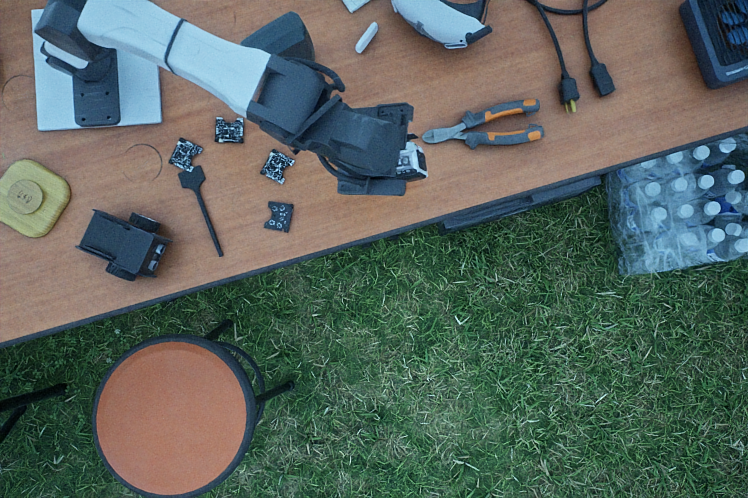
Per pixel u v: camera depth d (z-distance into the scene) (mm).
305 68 709
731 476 1729
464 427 1766
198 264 1069
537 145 1071
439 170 1072
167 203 1078
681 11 1069
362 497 1759
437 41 1057
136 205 1079
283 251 1068
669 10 1083
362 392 1779
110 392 1339
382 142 725
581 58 1080
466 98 1080
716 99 1070
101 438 1335
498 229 1804
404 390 1777
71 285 1071
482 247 1801
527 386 1770
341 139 713
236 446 1328
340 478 1750
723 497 1739
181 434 1328
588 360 1772
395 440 1768
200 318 1804
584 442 1757
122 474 1329
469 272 1797
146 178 1082
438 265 1800
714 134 1066
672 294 1771
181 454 1325
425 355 1769
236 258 1069
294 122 701
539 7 1073
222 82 683
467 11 1016
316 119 714
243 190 1077
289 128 699
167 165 1083
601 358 1772
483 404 1769
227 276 1067
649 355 1770
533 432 1761
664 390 1762
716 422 1753
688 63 1076
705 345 1769
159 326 1805
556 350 1776
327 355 1788
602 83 1057
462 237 1791
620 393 1764
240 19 1098
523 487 1751
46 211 1068
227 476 1334
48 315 1069
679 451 1750
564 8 1087
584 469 1738
